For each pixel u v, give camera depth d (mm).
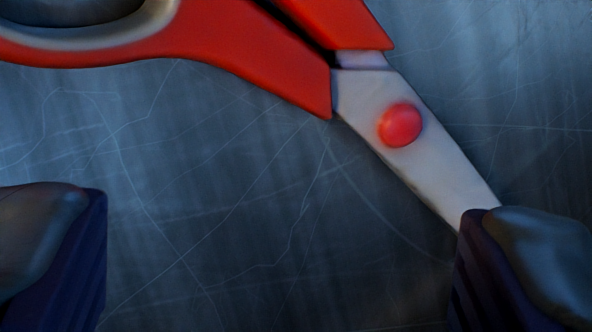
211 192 270
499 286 118
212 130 264
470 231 133
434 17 280
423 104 277
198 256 274
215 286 279
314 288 292
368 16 259
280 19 262
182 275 274
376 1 272
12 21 236
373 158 286
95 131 252
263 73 252
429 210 299
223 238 275
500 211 132
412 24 278
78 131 250
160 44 240
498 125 300
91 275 127
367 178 288
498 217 130
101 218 131
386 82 271
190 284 276
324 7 254
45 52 229
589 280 118
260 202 276
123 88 251
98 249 128
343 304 298
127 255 266
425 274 306
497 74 294
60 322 107
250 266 281
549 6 294
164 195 265
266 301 287
